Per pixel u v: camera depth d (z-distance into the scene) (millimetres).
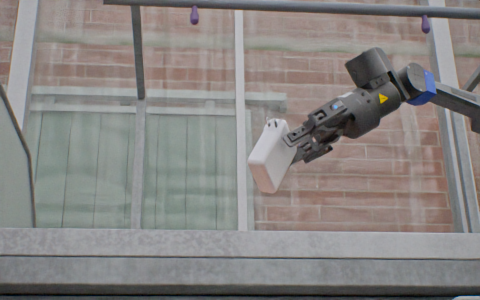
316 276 748
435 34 2083
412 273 759
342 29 3518
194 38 3418
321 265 753
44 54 3307
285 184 3144
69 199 2972
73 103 3210
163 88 3289
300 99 3331
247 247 754
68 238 741
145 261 738
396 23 3563
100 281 725
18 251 730
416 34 3546
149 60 3344
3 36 3327
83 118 3133
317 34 3492
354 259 761
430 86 1254
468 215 1789
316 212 3102
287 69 3393
